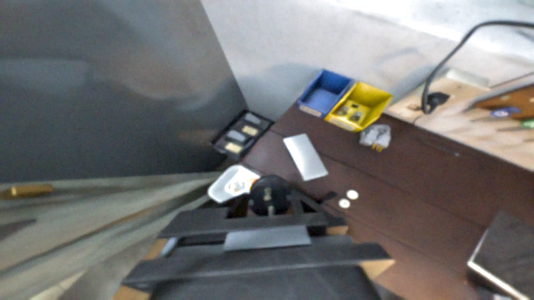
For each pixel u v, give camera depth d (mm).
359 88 313
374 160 312
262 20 280
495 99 216
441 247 259
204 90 475
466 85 200
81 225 194
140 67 295
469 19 195
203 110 536
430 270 247
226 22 326
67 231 186
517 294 237
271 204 92
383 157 314
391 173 303
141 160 456
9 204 104
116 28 235
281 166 302
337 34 241
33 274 253
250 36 332
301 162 291
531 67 175
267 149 315
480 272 247
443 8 203
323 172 285
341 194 286
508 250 257
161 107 391
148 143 435
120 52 257
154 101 365
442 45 193
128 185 192
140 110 352
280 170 300
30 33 181
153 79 330
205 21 337
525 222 276
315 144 321
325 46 271
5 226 113
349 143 324
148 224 484
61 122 255
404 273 244
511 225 272
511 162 317
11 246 144
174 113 439
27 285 290
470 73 206
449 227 270
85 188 150
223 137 747
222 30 355
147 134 412
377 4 202
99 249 384
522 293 237
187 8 293
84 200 148
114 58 256
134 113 345
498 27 191
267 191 85
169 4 267
